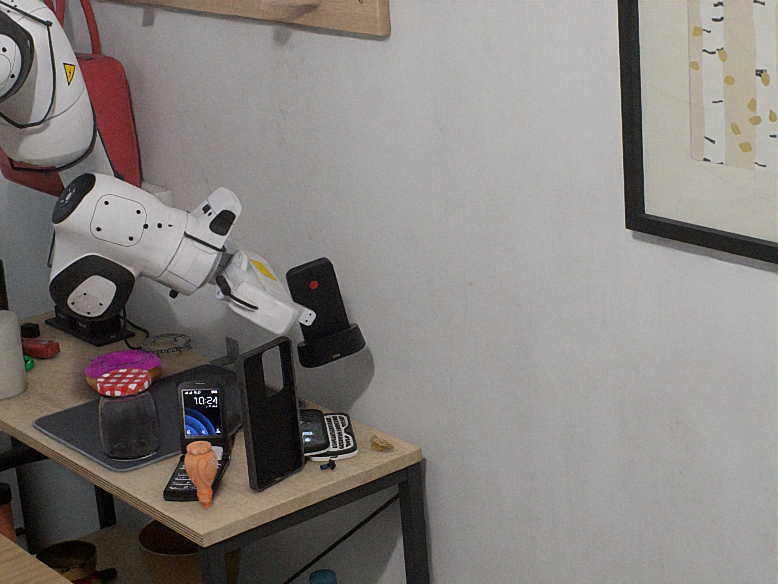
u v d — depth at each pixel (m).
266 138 2.215
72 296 1.956
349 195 2.099
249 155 2.258
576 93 1.735
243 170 2.280
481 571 2.079
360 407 2.200
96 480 2.080
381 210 2.054
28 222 2.861
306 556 2.407
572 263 1.805
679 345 1.709
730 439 1.686
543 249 1.837
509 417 1.958
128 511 2.837
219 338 2.447
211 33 2.256
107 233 1.907
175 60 2.347
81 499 2.977
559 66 1.745
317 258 2.191
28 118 1.783
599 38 1.689
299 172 2.174
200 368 2.389
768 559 1.687
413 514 2.093
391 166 2.015
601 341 1.800
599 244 1.765
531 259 1.857
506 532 2.019
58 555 2.571
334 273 2.027
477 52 1.841
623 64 1.645
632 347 1.765
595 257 1.775
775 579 1.686
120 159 2.392
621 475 1.829
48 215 2.792
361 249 2.108
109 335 2.548
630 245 1.729
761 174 1.558
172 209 1.958
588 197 1.760
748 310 1.624
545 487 1.938
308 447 2.052
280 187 2.218
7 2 1.760
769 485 1.660
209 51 2.271
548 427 1.907
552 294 1.844
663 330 1.722
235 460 2.080
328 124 2.096
